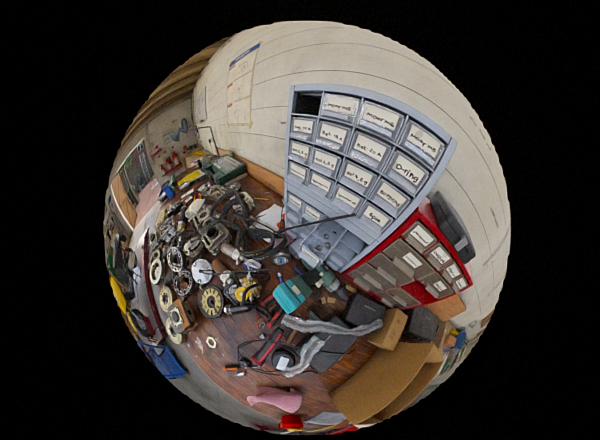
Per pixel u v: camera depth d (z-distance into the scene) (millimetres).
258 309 299
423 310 254
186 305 194
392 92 102
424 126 62
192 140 1565
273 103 303
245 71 178
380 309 298
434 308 272
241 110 403
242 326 252
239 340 220
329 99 114
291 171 271
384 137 111
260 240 452
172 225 345
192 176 678
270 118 365
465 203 109
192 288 248
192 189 554
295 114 163
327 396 108
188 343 129
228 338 213
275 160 520
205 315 225
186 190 582
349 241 309
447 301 209
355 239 316
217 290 272
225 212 440
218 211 508
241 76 209
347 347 213
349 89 86
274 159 520
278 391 110
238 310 245
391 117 84
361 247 302
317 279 324
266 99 299
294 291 243
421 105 75
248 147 587
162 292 176
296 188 298
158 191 1705
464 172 79
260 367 175
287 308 225
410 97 80
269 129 410
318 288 358
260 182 703
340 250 347
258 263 382
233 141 650
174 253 260
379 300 350
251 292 268
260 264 379
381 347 215
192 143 1622
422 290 232
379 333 242
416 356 82
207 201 540
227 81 244
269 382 140
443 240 113
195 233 407
